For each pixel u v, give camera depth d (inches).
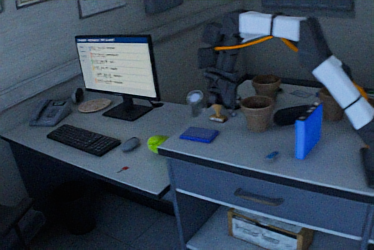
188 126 52.46
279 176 38.91
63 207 82.66
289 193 40.07
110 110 78.47
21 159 80.79
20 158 80.51
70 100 89.69
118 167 57.57
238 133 48.69
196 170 47.04
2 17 71.51
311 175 37.82
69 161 61.10
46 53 83.49
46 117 77.68
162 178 53.33
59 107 79.57
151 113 75.60
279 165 40.49
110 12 98.40
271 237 50.91
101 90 77.12
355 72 142.13
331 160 39.79
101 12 95.05
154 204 92.97
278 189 40.74
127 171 56.18
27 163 82.38
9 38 74.14
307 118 39.35
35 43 80.31
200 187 47.96
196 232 58.31
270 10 152.41
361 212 35.45
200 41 137.70
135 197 96.59
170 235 84.27
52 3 82.02
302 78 157.94
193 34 133.21
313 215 39.33
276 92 54.67
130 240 83.98
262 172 40.04
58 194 88.37
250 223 52.47
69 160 61.42
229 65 42.56
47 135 70.79
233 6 150.94
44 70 83.87
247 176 41.51
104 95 89.53
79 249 82.23
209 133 48.60
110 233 86.92
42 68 83.28
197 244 55.68
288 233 48.47
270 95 54.33
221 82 43.22
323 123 48.13
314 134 42.26
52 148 66.39
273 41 158.63
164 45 120.47
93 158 61.14
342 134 44.71
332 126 47.01
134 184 52.70
